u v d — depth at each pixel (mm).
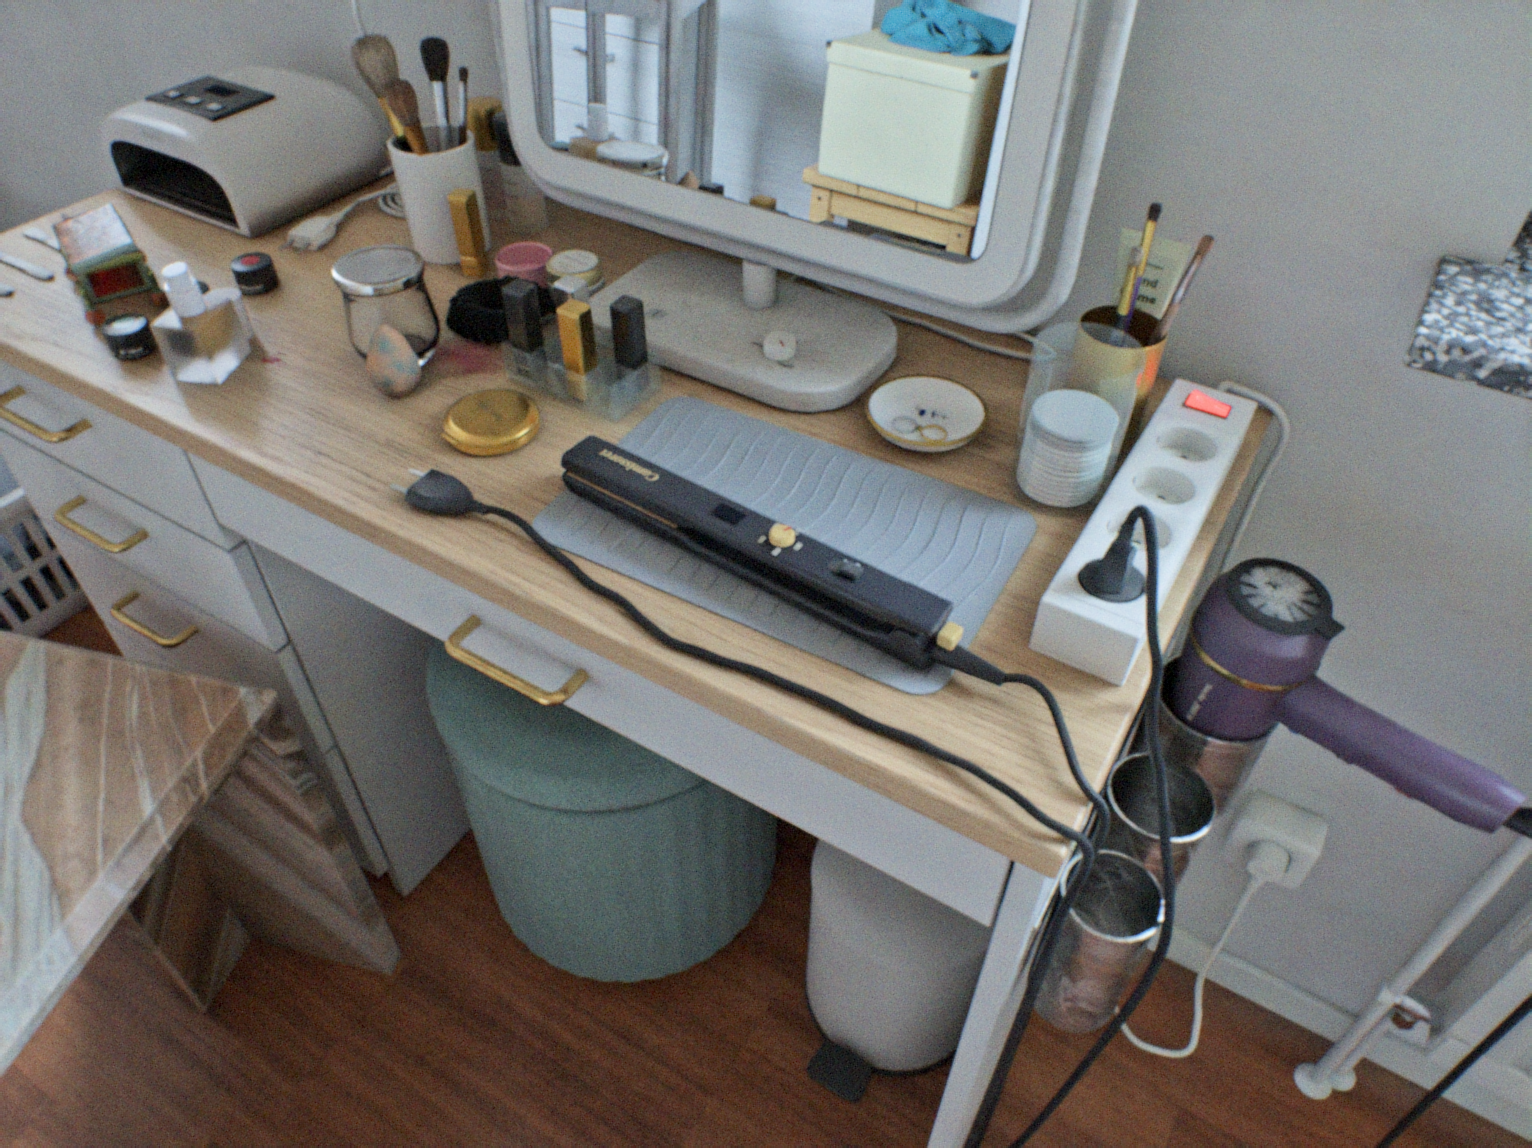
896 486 753
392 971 1286
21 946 773
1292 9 677
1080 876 559
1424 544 839
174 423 807
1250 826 1059
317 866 1127
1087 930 662
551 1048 1226
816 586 637
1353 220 730
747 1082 1199
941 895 647
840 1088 1155
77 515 1087
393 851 1299
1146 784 779
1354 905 1106
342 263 822
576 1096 1188
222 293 876
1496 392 746
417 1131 1161
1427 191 697
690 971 1293
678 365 848
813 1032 1240
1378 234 727
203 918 1218
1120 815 719
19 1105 1178
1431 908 1054
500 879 1178
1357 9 660
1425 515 825
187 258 993
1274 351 811
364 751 1182
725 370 824
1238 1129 1166
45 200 1702
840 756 595
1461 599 849
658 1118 1171
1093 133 665
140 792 869
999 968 662
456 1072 1206
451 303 889
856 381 814
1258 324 806
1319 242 750
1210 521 730
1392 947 1113
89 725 918
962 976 1064
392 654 1162
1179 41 722
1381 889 1074
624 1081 1200
